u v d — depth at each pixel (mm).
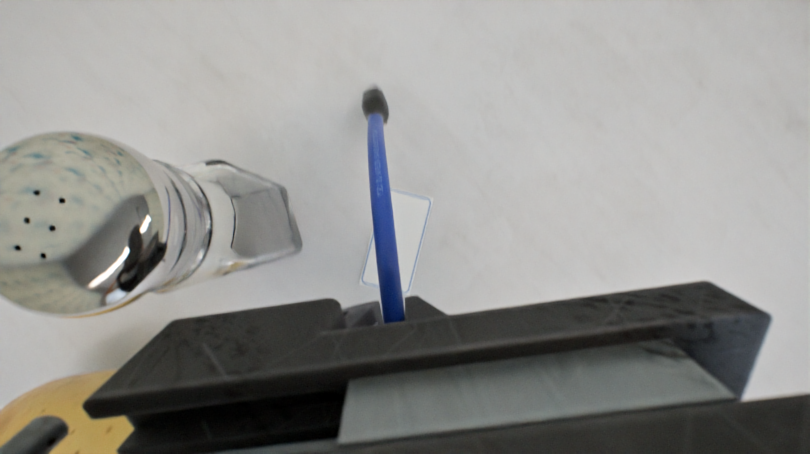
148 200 61
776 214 172
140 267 61
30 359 150
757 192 171
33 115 150
